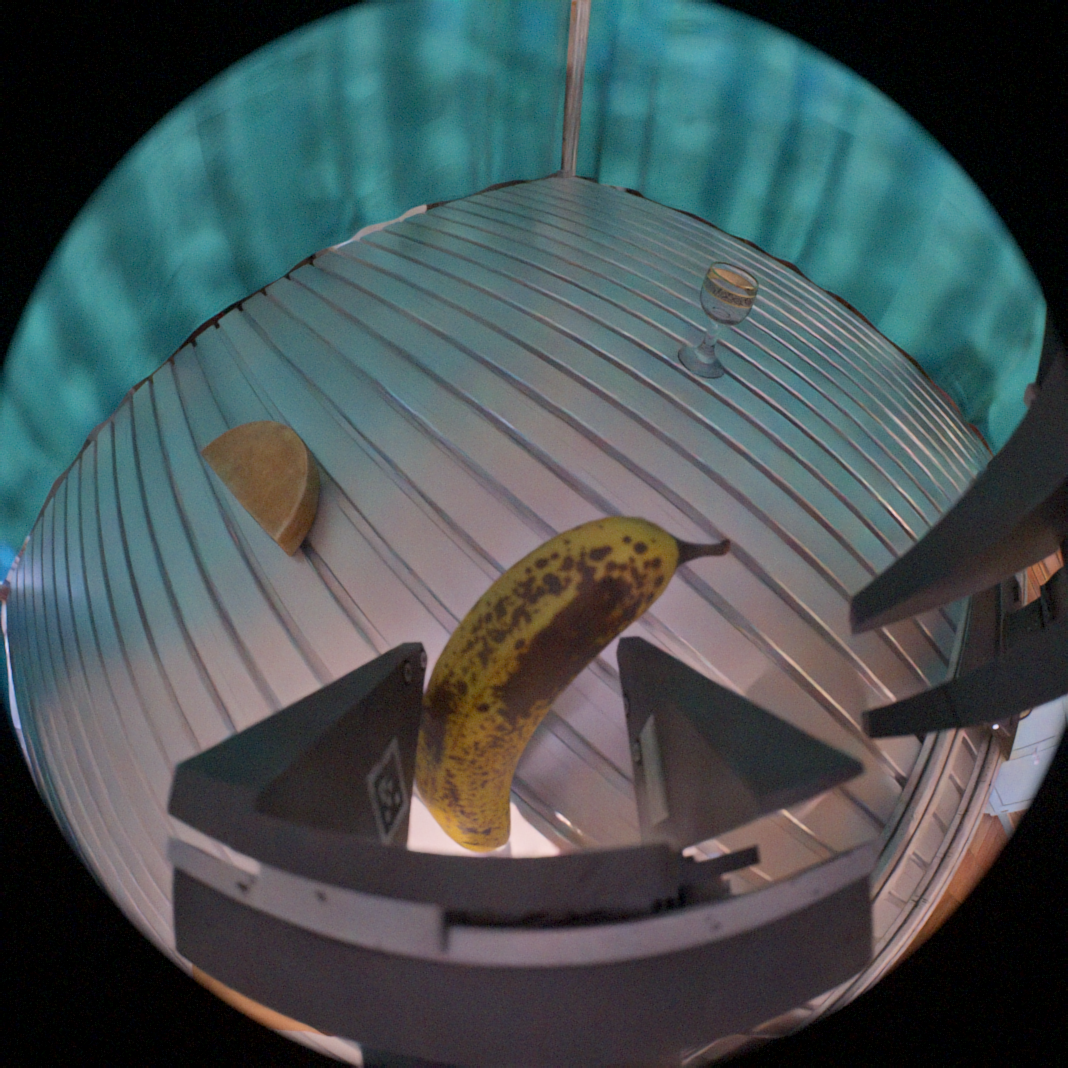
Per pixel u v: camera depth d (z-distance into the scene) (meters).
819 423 0.340
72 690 0.182
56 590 0.219
